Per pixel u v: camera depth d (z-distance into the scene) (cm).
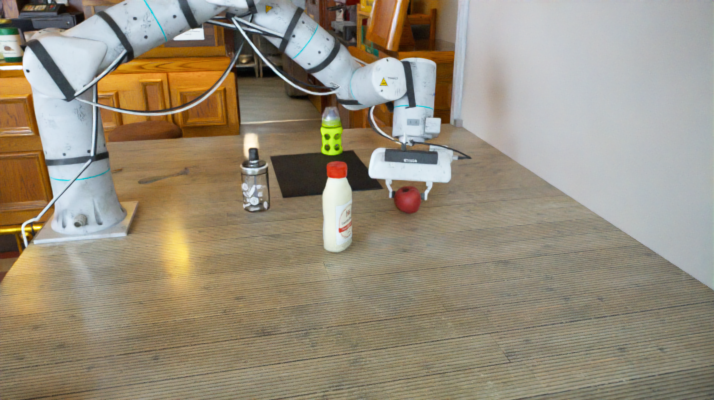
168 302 96.2
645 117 114.1
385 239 119.5
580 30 133.1
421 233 122.3
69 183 113.0
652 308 95.2
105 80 282.3
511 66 167.8
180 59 277.9
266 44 847.5
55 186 117.8
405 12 295.3
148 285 101.4
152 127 255.7
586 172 135.3
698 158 101.7
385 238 119.9
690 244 105.1
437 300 97.2
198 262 109.6
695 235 103.8
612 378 78.6
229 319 91.6
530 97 158.4
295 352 83.7
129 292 99.2
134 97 288.7
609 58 123.6
